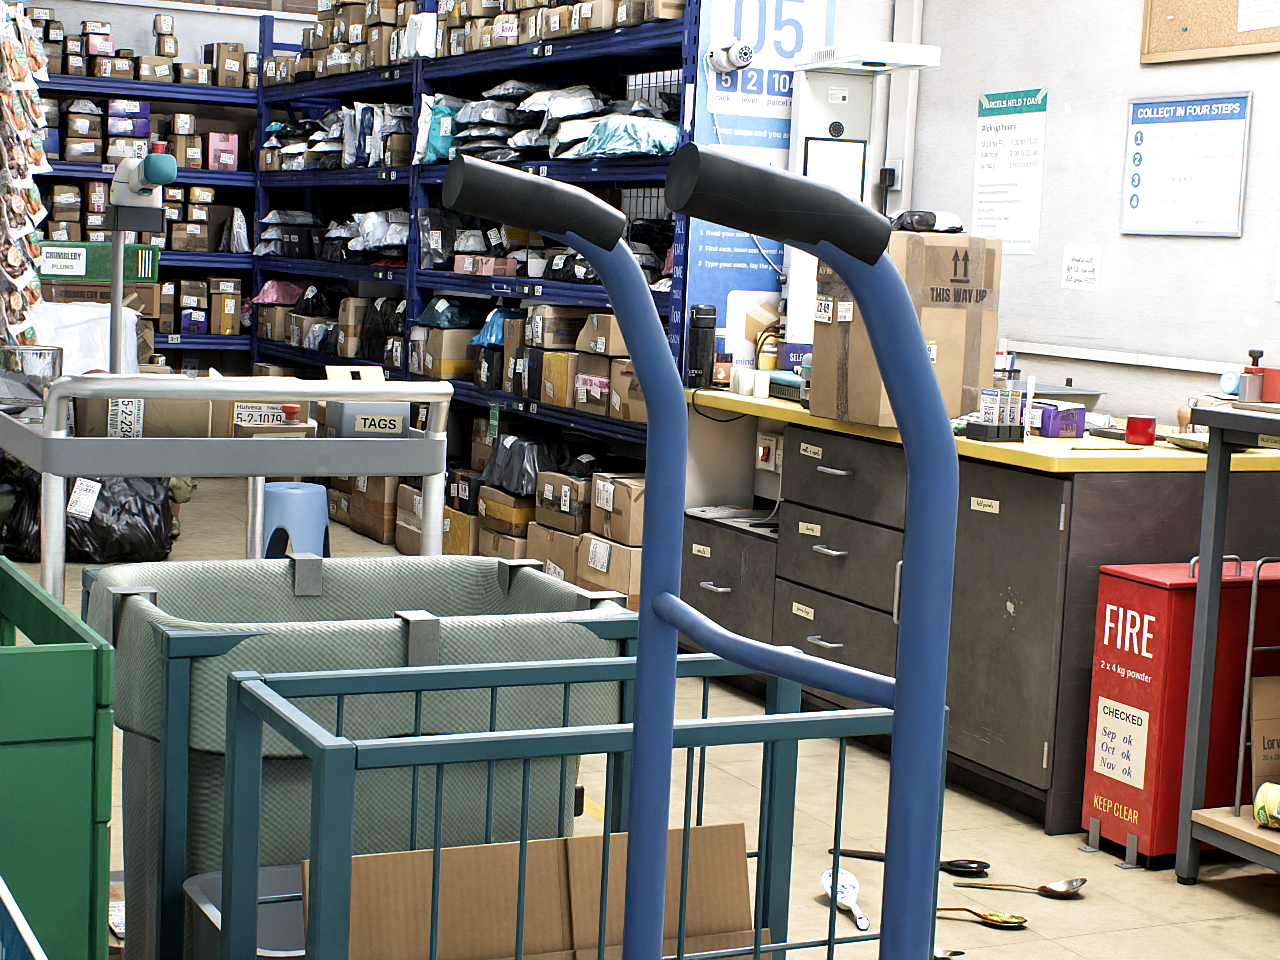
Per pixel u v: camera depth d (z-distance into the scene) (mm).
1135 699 3887
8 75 3793
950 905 3610
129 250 7939
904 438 1015
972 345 4495
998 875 3800
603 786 4293
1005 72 5505
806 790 4338
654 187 6425
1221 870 3900
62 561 2193
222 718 1761
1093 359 5158
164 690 1746
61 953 1445
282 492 6015
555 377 6088
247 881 1511
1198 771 3772
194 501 8421
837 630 4752
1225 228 4745
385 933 1546
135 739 1990
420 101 7244
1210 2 4778
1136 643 3884
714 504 5515
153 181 2647
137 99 9240
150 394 2148
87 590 2043
